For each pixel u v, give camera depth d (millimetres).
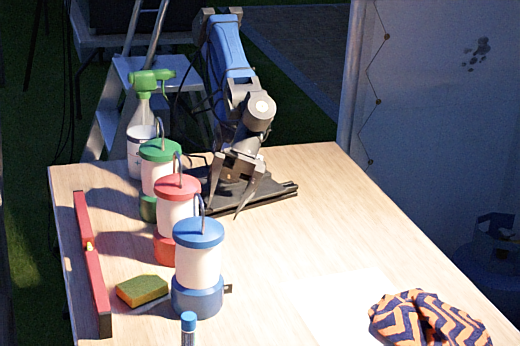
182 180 1420
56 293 2629
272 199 1717
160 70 1712
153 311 1341
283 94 4531
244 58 1588
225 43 1600
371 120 2264
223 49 1593
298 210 1700
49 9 5990
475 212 2563
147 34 2947
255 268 1481
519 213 2625
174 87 2329
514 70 2349
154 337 1277
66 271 1439
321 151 1994
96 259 1387
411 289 1434
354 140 2275
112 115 2588
